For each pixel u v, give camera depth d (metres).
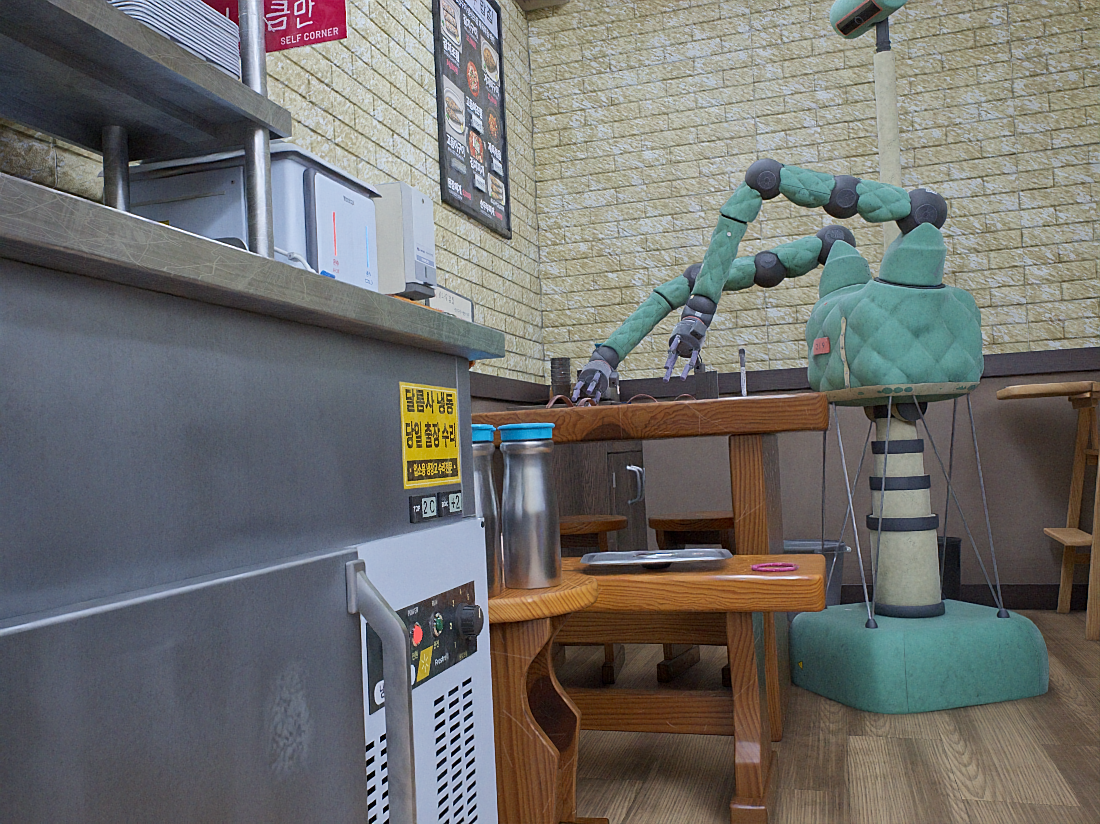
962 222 3.546
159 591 0.628
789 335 3.714
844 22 2.581
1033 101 3.488
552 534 1.419
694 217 3.831
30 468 0.576
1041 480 3.452
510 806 1.352
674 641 2.336
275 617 0.741
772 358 3.732
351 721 0.844
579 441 2.094
